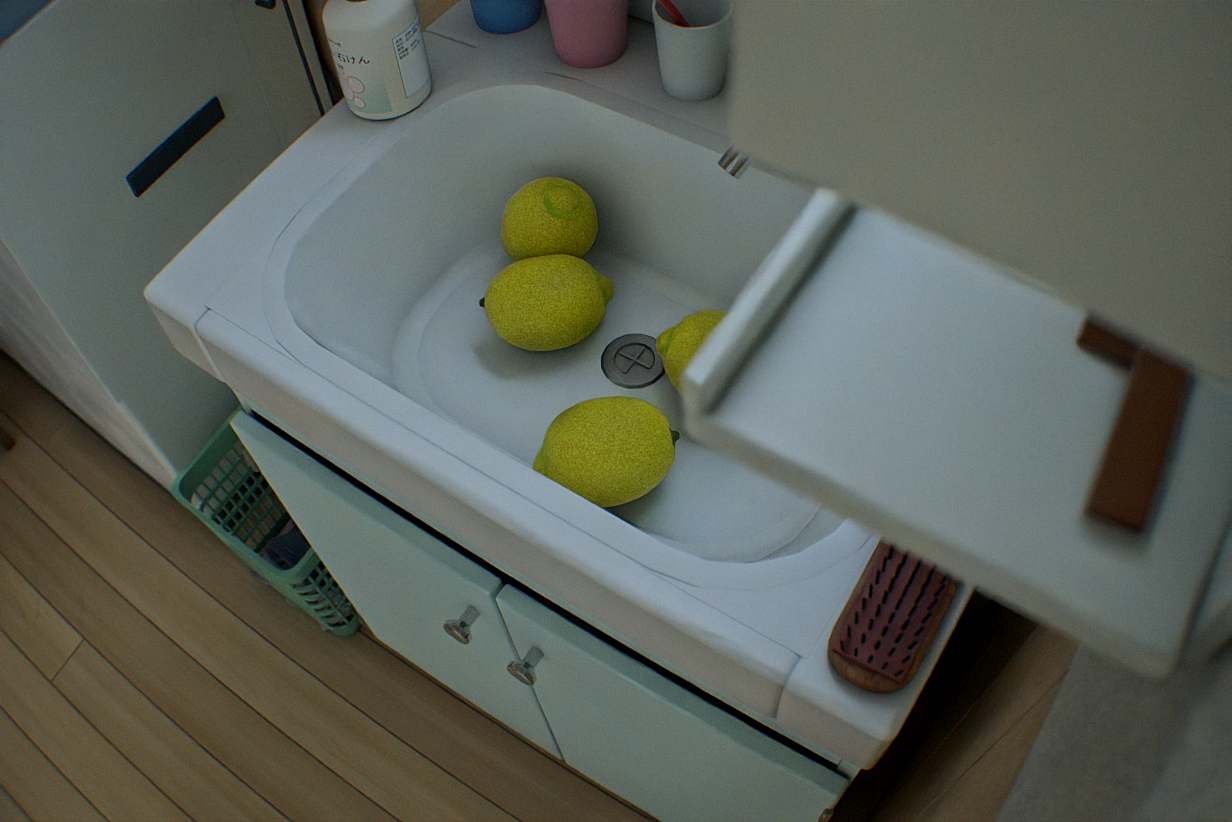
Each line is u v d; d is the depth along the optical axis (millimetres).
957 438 244
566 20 777
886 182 158
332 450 710
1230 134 114
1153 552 225
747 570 587
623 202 836
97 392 1174
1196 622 216
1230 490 233
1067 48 120
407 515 1218
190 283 717
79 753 1293
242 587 1434
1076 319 262
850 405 250
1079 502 233
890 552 563
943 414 248
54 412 1610
